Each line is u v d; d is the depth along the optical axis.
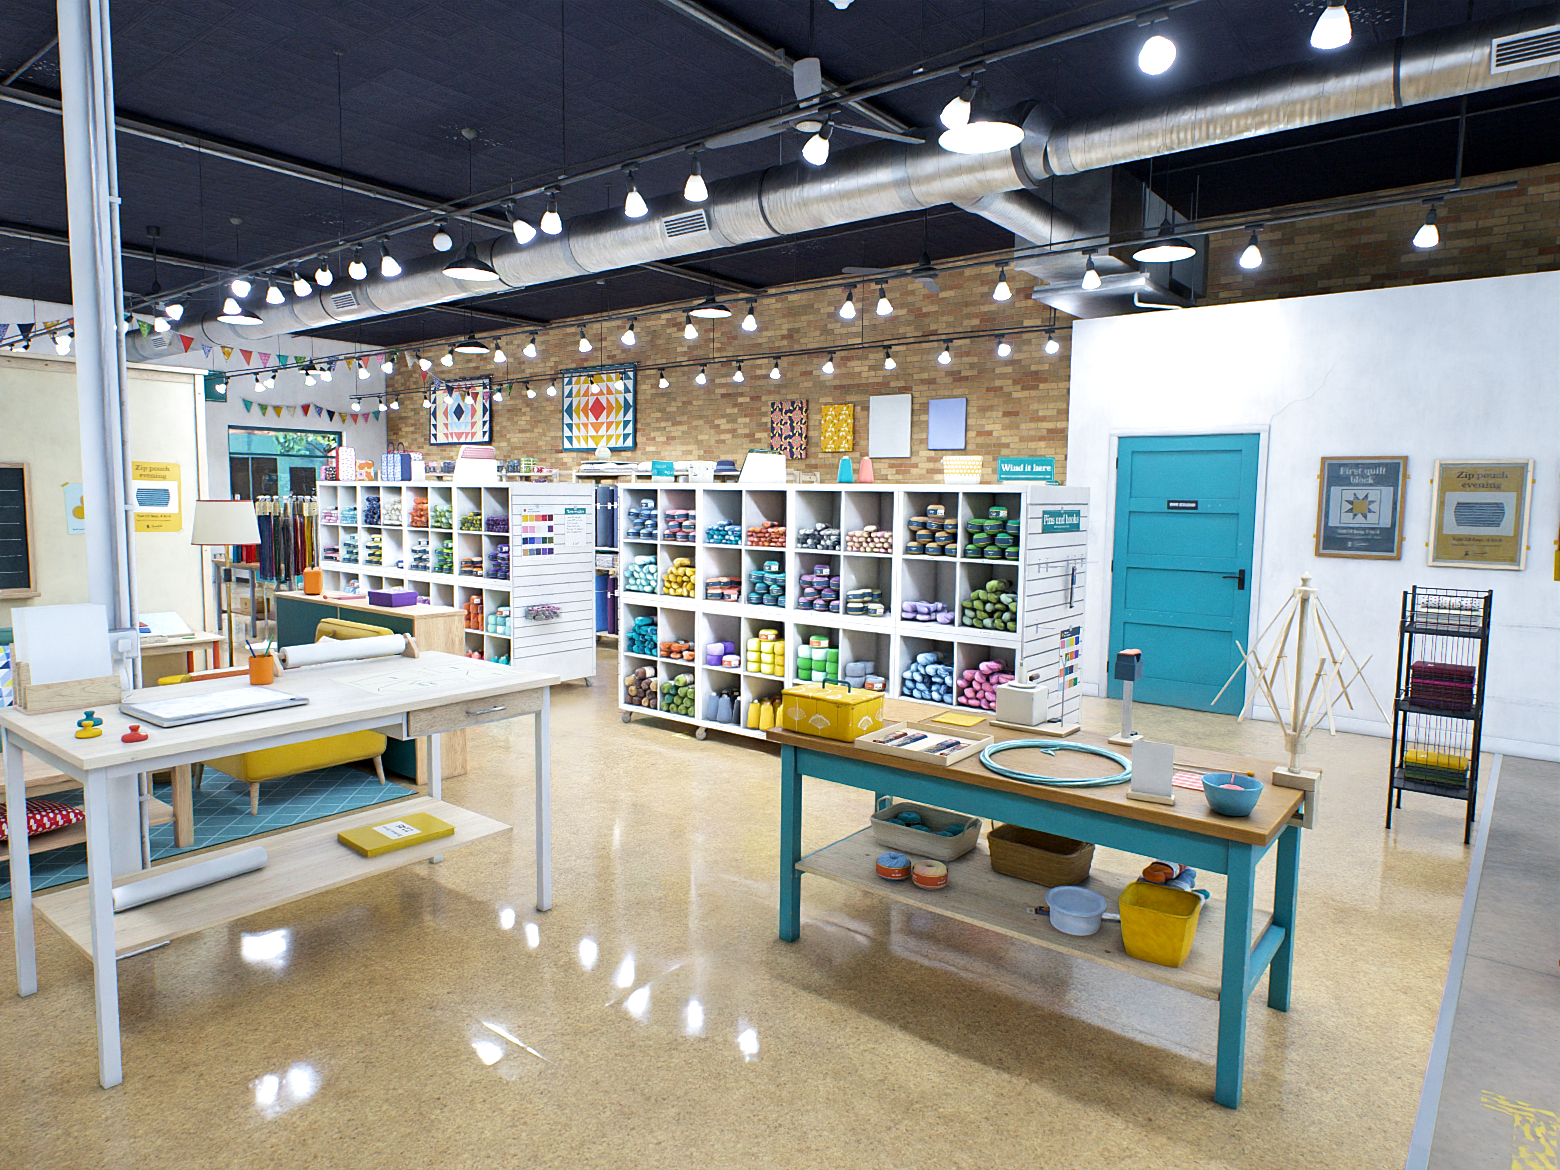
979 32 5.489
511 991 3.068
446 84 6.286
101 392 3.127
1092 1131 2.427
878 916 3.648
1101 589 7.641
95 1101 2.495
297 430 16.972
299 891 3.110
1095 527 7.638
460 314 14.556
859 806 4.930
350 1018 2.900
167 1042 2.763
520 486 7.129
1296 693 2.774
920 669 5.138
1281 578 6.835
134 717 2.859
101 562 3.166
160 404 6.955
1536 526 5.936
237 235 9.533
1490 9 5.160
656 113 6.724
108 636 3.054
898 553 5.179
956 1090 2.587
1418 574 6.329
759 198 6.273
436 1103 2.504
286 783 5.175
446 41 5.682
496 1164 2.281
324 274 6.146
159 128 6.935
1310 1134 2.426
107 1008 2.534
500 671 3.654
